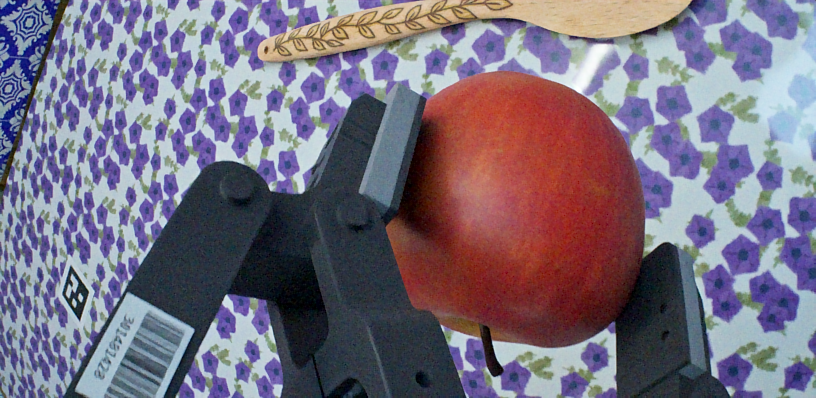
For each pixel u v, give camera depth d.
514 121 0.144
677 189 0.344
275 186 0.482
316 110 0.460
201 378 0.537
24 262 0.690
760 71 0.317
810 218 0.308
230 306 0.513
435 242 0.141
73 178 0.621
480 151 0.141
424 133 0.150
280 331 0.117
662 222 0.349
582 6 0.357
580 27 0.354
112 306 0.597
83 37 0.606
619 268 0.143
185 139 0.530
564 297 0.139
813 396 0.308
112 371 0.076
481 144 0.142
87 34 0.602
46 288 0.665
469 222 0.138
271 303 0.121
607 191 0.142
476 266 0.138
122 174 0.577
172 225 0.094
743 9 0.319
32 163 0.667
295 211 0.114
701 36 0.332
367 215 0.112
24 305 0.698
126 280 0.582
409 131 0.135
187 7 0.524
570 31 0.356
